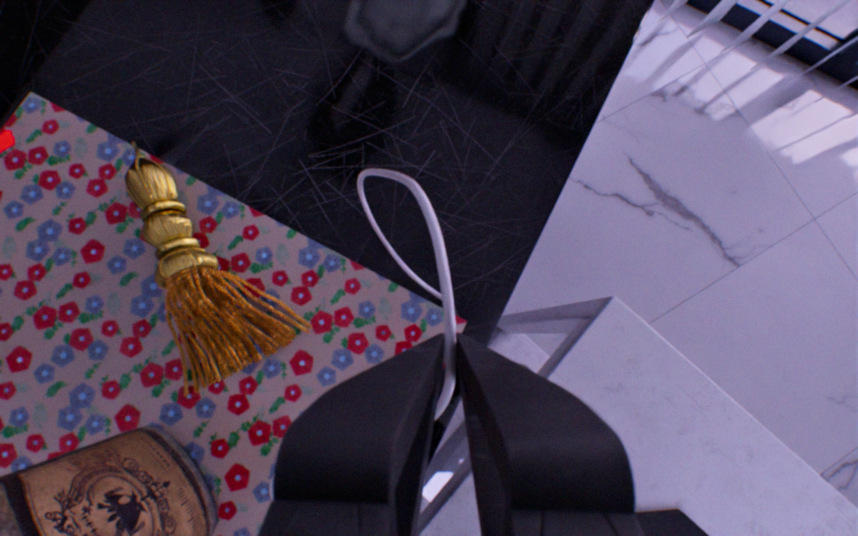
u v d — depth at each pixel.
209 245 0.307
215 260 0.287
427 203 0.143
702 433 0.458
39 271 0.298
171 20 0.334
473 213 0.324
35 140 0.312
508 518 0.068
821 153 1.339
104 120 0.318
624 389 0.461
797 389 1.216
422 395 0.097
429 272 0.315
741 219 1.288
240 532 0.279
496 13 0.352
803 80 1.377
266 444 0.289
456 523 0.430
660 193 1.286
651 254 1.254
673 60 1.360
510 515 0.066
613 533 0.062
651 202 1.279
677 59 1.361
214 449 0.286
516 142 0.335
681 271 1.251
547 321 0.642
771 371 1.220
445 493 0.454
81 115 0.318
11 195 0.305
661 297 1.235
